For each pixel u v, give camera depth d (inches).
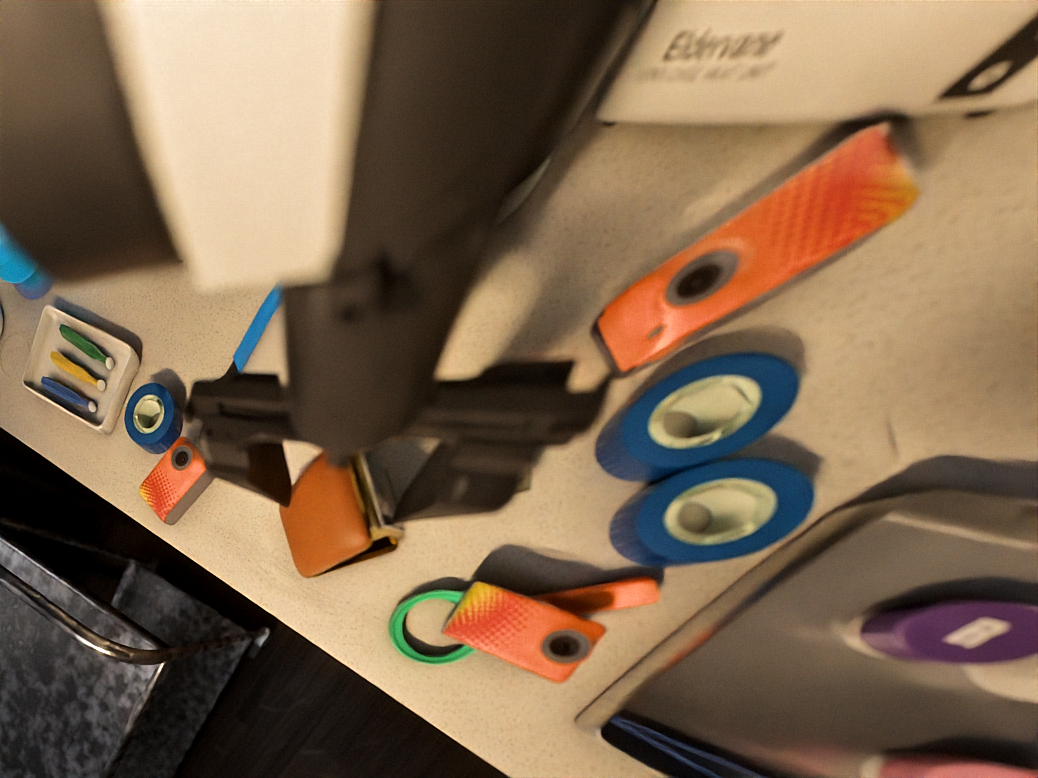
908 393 7.36
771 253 7.04
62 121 2.29
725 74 7.42
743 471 7.37
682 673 8.19
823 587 7.56
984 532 7.09
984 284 7.19
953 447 7.26
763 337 7.79
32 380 14.19
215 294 11.62
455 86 2.09
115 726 21.41
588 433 4.65
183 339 12.10
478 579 9.47
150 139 2.27
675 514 7.67
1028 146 7.13
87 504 43.48
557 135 7.72
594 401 4.41
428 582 9.88
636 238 8.30
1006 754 7.21
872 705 7.50
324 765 46.08
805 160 7.68
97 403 13.31
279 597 11.41
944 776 7.01
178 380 12.25
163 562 52.99
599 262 8.48
